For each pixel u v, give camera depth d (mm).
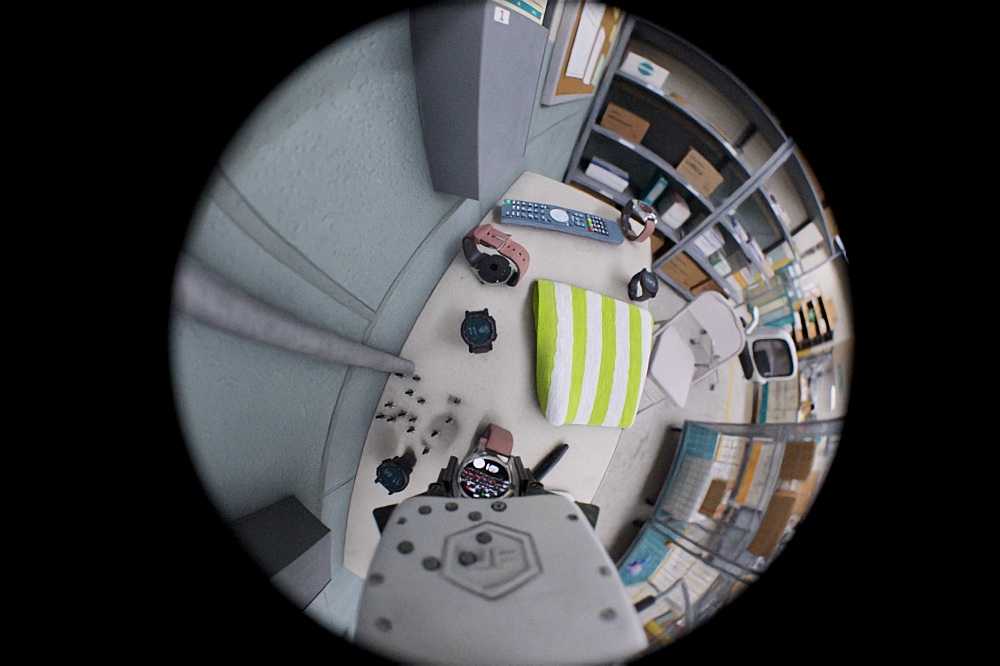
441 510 67
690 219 1051
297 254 51
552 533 56
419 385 196
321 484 92
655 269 1345
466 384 203
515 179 293
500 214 267
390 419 170
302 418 77
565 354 197
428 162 102
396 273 143
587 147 998
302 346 54
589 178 1003
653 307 1386
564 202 293
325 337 70
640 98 424
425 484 168
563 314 214
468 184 116
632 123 513
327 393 102
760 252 560
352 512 136
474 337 172
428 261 184
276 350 53
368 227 90
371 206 83
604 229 260
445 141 82
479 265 227
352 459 147
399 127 59
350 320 110
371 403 171
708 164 435
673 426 1151
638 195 1053
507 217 241
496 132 88
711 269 993
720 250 935
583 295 232
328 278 78
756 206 456
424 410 190
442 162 100
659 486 1012
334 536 94
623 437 1098
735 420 1242
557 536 54
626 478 1022
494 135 89
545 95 152
